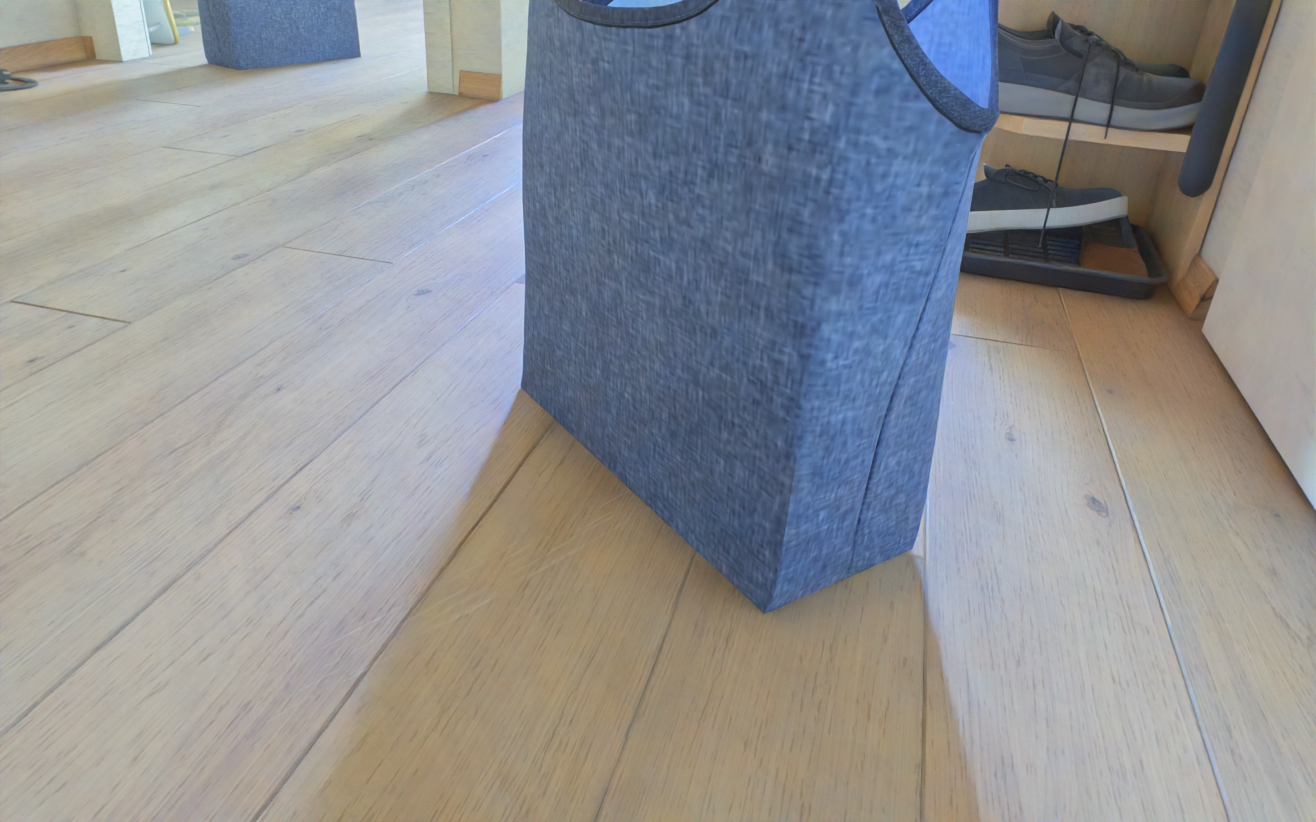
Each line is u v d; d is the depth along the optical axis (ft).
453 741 1.803
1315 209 2.938
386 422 2.864
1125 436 3.010
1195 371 3.482
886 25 1.592
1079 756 1.840
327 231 4.402
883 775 1.780
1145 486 2.746
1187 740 1.888
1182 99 3.899
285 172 5.257
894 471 2.182
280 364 3.171
